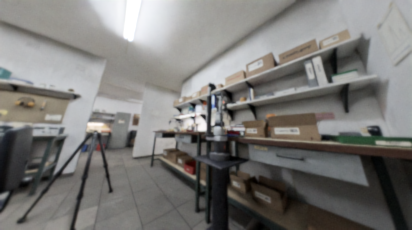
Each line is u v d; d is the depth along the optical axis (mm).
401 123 629
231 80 1586
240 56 1855
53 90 1808
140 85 3955
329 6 1089
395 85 615
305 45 984
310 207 826
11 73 1625
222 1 1357
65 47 2076
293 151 585
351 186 813
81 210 1100
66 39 1984
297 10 1305
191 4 1396
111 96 5102
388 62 628
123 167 2380
